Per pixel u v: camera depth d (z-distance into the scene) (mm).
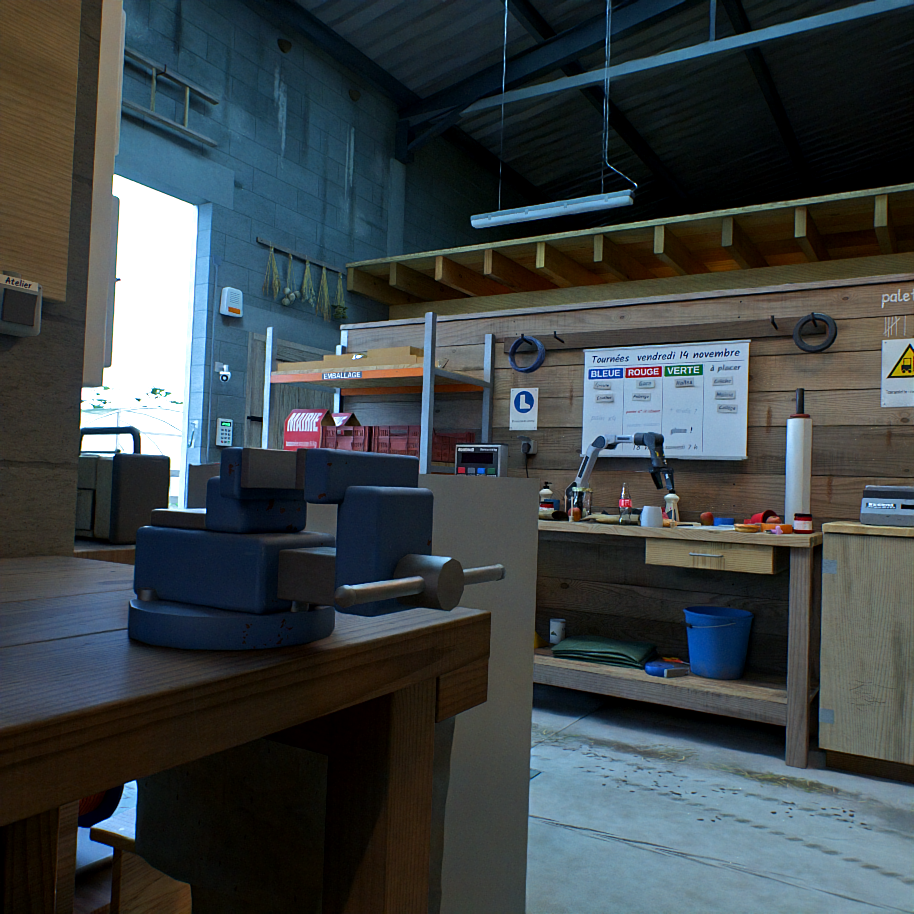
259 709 491
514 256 6663
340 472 508
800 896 2003
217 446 5975
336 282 7110
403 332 4618
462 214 8932
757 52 7868
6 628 580
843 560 2912
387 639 604
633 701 3798
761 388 3586
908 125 9830
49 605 684
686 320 3775
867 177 10964
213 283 5920
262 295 6345
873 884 2079
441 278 6707
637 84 8244
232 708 473
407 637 626
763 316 3597
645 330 3851
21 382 1052
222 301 5966
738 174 10585
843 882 2084
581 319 4051
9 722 366
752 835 2352
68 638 558
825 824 2450
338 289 7135
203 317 5886
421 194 8234
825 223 5585
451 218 8736
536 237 6232
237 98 6093
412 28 6940
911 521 2891
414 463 579
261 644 540
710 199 11289
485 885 1678
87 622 614
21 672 456
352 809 694
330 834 705
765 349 3585
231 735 472
